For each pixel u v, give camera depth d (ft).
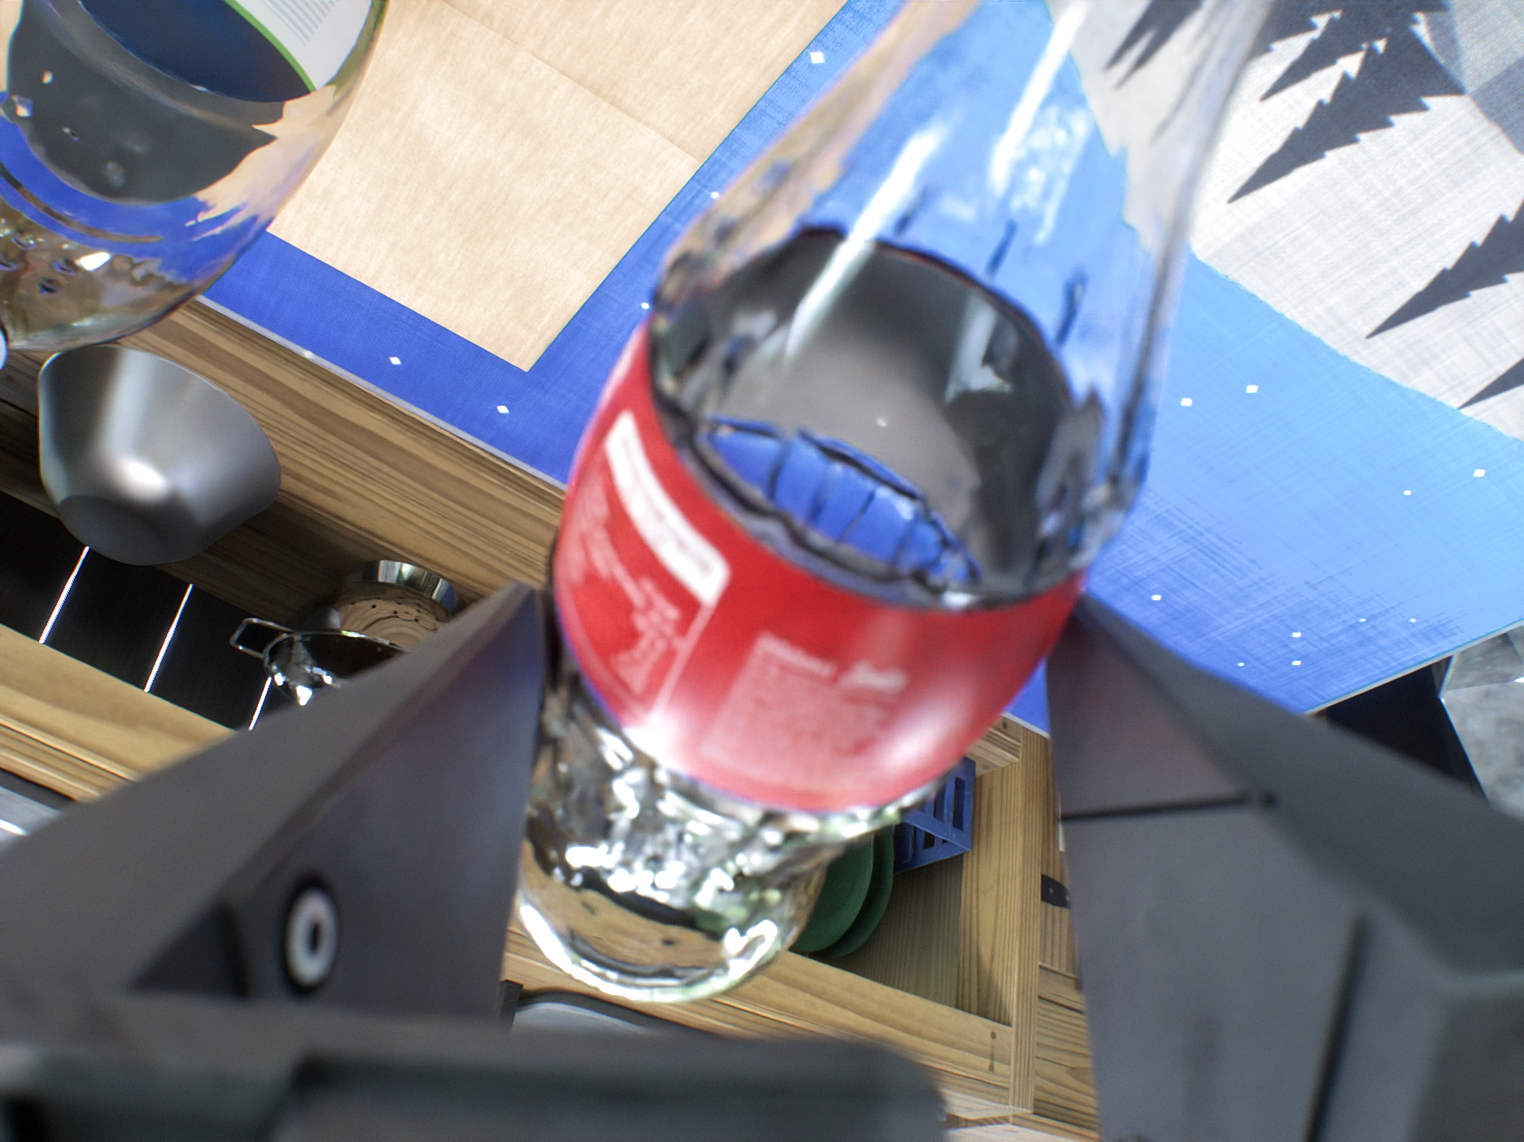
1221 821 0.263
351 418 3.289
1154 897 0.306
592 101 1.362
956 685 0.333
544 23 1.281
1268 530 1.857
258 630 4.982
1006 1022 3.905
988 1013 3.990
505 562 3.789
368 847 0.270
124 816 0.235
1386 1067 0.192
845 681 0.323
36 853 0.217
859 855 4.395
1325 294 1.457
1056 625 0.349
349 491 3.580
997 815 4.413
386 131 1.427
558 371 1.776
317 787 0.253
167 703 2.593
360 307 1.711
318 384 3.190
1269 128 1.277
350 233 1.575
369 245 1.590
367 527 3.729
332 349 1.794
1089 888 0.364
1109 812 0.344
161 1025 0.167
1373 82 1.204
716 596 0.319
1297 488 1.766
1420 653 2.079
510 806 0.387
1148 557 1.957
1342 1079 0.207
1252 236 1.404
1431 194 1.306
